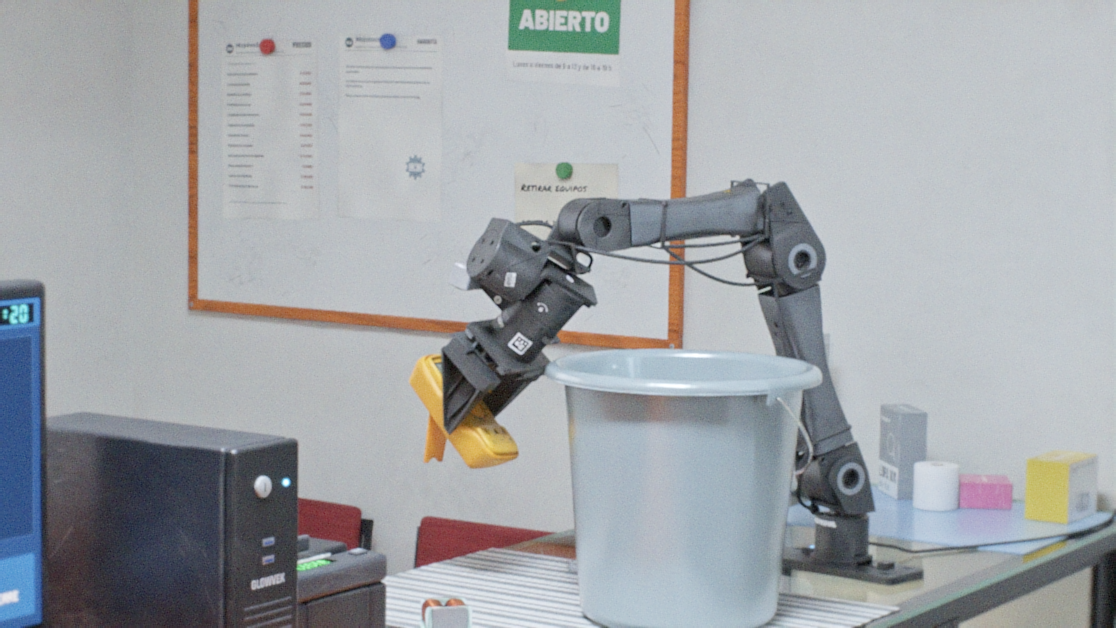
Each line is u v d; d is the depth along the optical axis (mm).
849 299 3513
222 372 4181
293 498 2045
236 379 4165
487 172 3830
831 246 3522
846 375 3525
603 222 2666
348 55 3963
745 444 2473
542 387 3818
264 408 4135
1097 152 3291
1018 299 3369
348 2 3956
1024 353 3371
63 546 2092
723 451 2465
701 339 3653
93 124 4173
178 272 4219
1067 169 3316
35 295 2012
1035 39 3327
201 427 2095
